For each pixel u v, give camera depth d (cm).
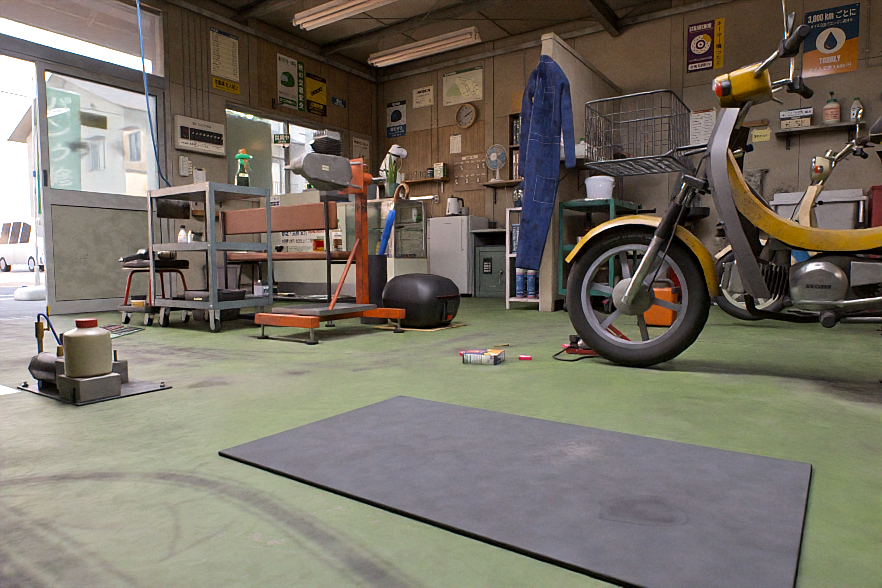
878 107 432.0
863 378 178.2
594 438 118.2
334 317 296.0
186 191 308.1
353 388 170.2
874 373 185.8
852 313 176.3
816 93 453.6
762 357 218.2
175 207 347.6
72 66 418.5
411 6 528.5
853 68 439.0
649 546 73.3
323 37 600.4
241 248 314.3
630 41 531.9
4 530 80.1
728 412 140.2
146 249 347.9
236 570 69.7
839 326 315.9
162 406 150.0
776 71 468.1
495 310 434.5
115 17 528.4
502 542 74.9
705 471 99.1
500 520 81.1
